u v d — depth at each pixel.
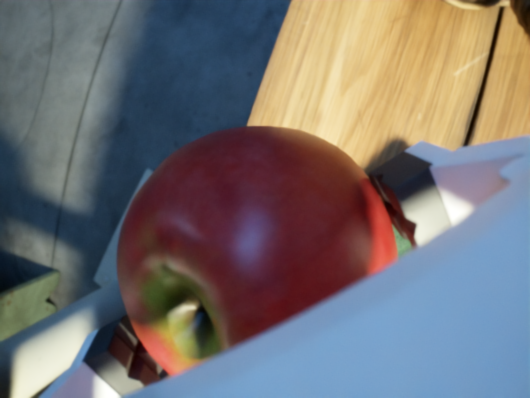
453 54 0.191
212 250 0.057
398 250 0.183
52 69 1.246
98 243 1.279
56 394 0.063
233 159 0.064
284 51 0.215
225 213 0.058
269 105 0.221
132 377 0.075
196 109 1.131
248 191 0.059
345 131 0.213
